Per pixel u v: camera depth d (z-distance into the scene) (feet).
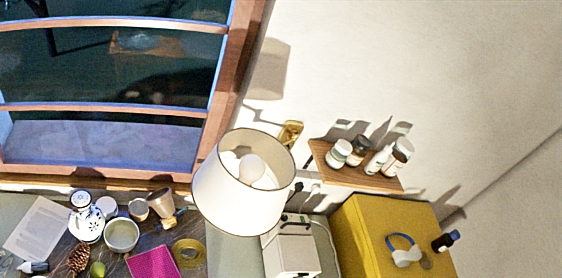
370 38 1.784
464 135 2.268
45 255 3.793
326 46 1.972
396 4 1.460
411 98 2.135
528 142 1.945
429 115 2.225
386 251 3.031
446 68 1.721
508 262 2.410
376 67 1.991
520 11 0.981
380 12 1.567
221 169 1.768
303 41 1.990
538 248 1.923
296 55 2.116
